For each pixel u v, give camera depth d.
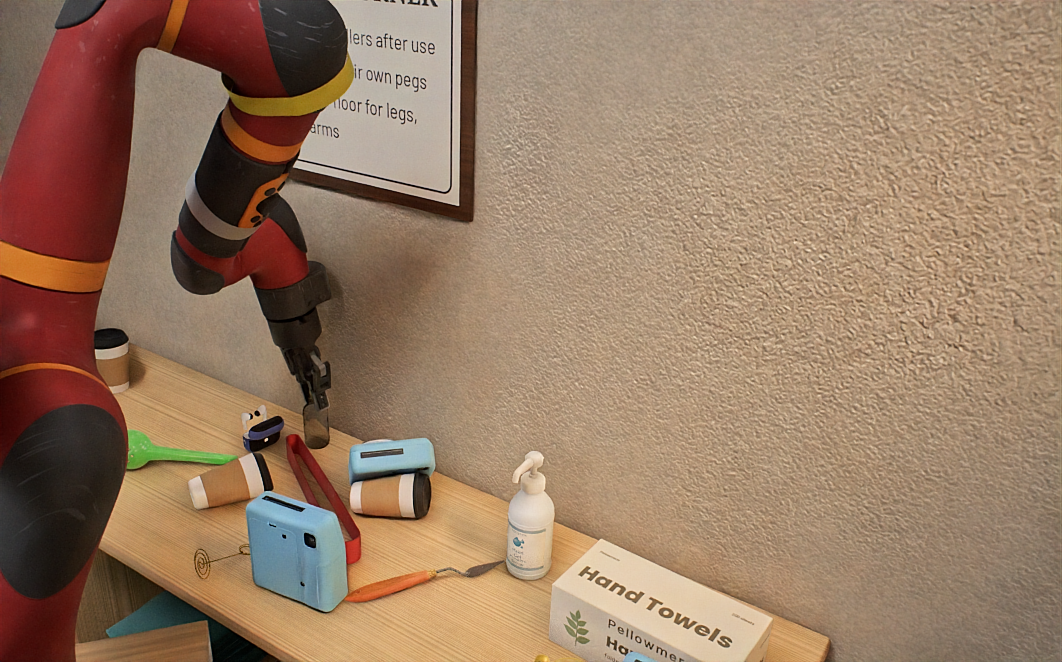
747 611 0.978
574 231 1.081
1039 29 0.757
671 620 0.959
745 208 0.952
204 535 1.185
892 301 0.899
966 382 0.885
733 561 1.112
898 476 0.957
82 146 0.770
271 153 0.929
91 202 0.791
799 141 0.898
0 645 0.658
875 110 0.849
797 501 1.034
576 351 1.139
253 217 1.013
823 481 1.008
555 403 1.187
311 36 0.823
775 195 0.930
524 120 1.069
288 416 1.489
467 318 1.224
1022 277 0.826
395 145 1.182
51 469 0.663
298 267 1.247
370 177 1.226
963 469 0.915
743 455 1.054
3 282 0.782
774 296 0.967
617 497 1.182
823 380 0.968
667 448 1.111
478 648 1.020
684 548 1.148
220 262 1.075
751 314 0.989
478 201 1.147
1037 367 0.845
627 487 1.167
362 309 1.334
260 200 0.989
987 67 0.787
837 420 0.974
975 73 0.793
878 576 1.009
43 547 0.654
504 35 1.045
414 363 1.311
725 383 1.036
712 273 0.999
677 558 1.160
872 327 0.919
